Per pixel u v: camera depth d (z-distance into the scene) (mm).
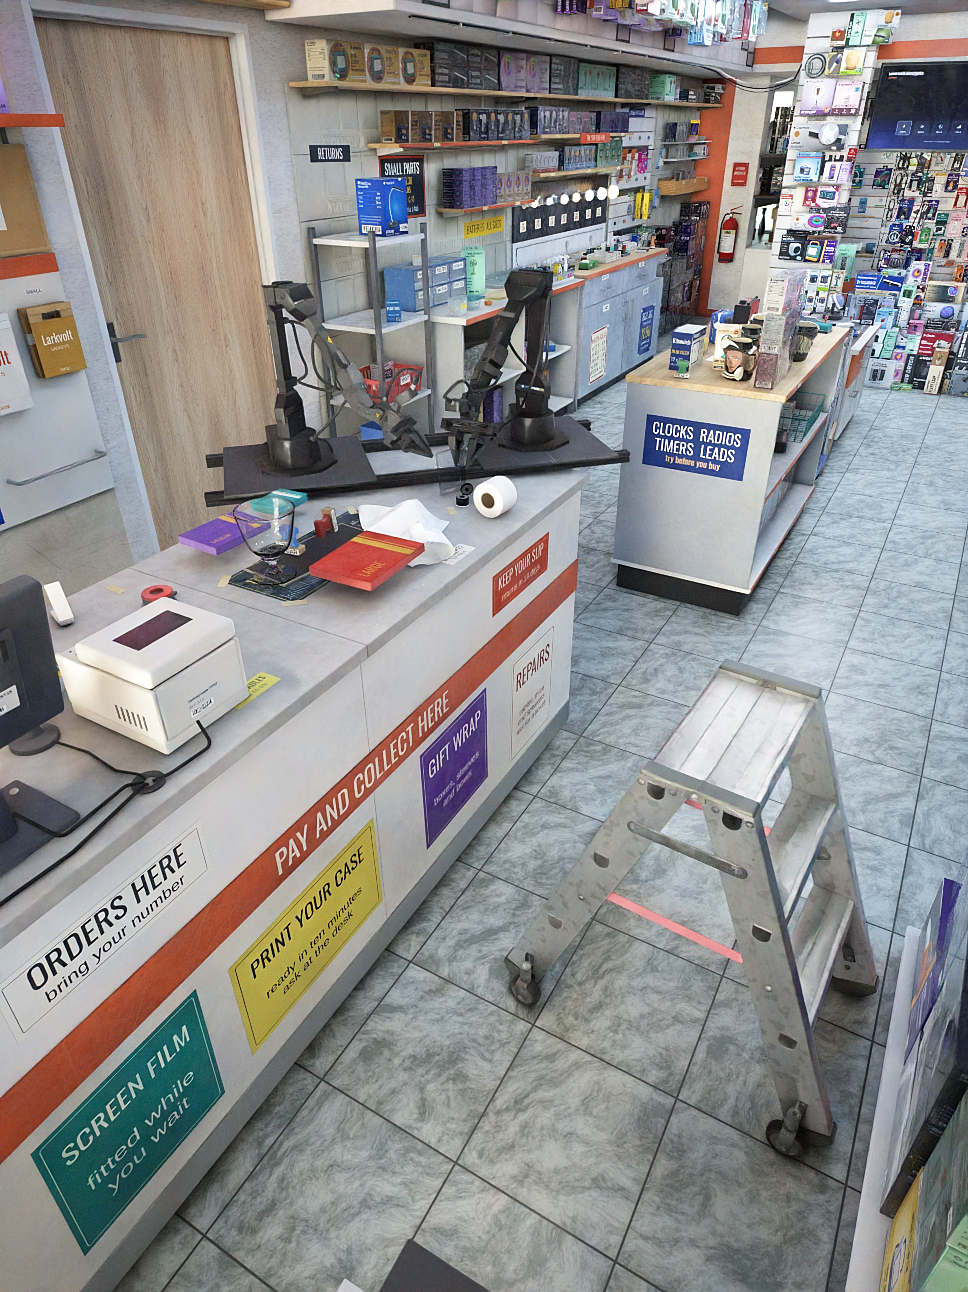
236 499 2056
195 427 3715
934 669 3052
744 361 3012
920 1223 1206
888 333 6215
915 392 6213
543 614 2251
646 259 6174
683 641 3229
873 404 5953
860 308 6497
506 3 3698
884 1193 1444
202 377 3676
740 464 3072
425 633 1714
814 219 6689
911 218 7199
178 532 3787
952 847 2300
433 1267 691
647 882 2200
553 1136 1648
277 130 3584
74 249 2939
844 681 2990
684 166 7910
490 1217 1526
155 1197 1407
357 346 4414
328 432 4385
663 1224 1515
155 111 3153
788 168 6674
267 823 1407
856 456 5021
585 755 2647
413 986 1938
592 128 5763
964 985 1314
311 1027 1723
